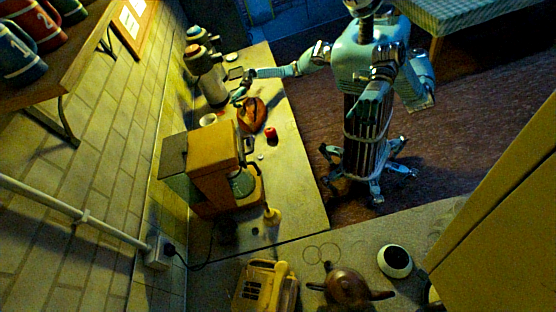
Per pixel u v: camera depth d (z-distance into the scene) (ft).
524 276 0.598
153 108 3.899
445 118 7.316
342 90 4.325
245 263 3.254
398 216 3.121
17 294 1.597
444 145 6.818
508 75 7.666
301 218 3.427
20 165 1.814
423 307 2.088
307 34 12.026
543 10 8.920
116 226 2.480
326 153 6.892
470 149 6.569
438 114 7.459
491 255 0.684
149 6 4.820
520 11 8.929
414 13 6.921
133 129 3.229
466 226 0.760
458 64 8.441
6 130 1.801
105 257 2.255
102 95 2.847
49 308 1.734
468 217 0.736
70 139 2.230
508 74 7.688
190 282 3.286
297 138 4.292
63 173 2.102
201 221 3.796
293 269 3.064
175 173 2.850
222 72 5.708
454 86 7.931
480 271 0.756
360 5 3.084
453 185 6.132
